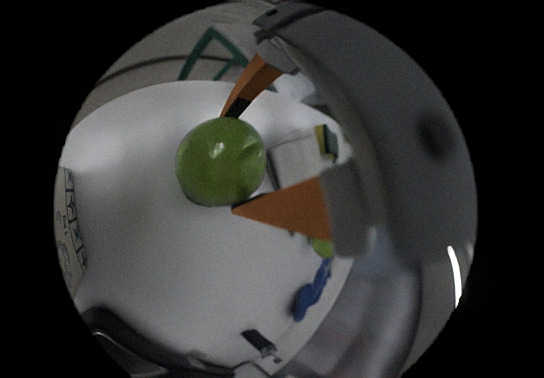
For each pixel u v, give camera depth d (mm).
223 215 132
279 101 160
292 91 334
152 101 56
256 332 179
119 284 54
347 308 336
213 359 130
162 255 90
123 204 62
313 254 313
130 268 66
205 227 119
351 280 442
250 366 206
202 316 121
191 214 108
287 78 307
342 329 269
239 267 155
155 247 86
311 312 367
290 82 321
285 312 273
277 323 259
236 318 161
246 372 183
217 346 137
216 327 136
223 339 146
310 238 283
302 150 197
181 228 103
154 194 82
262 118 145
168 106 70
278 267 213
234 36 125
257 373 180
